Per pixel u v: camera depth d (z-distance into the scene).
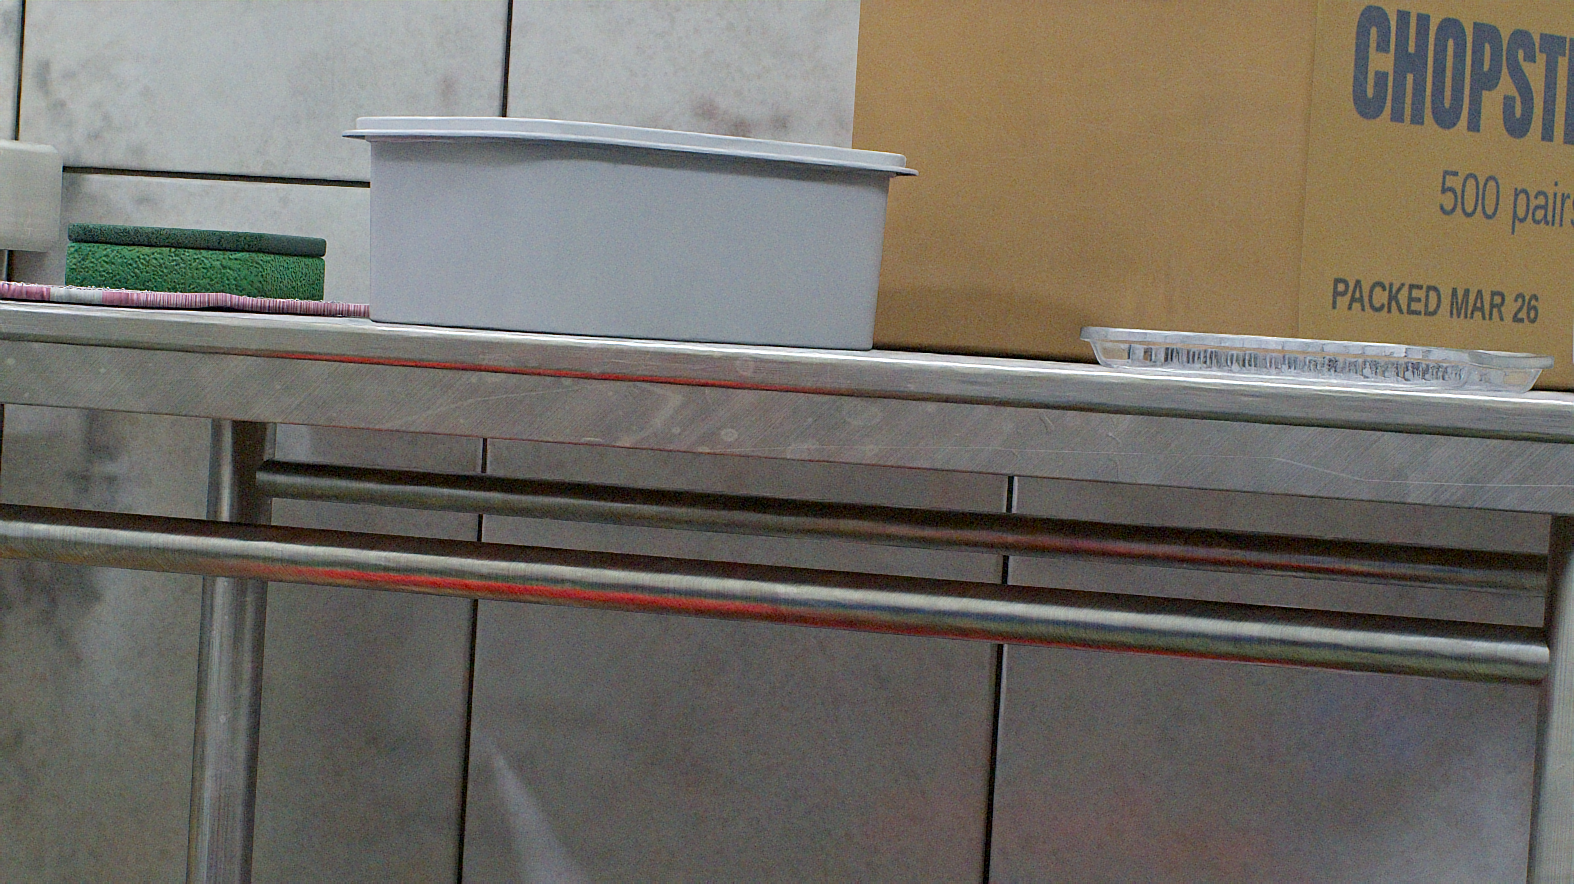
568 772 1.804
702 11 1.780
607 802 1.798
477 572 1.230
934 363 1.146
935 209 1.448
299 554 1.248
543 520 1.806
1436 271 1.381
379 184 1.317
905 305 1.458
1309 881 1.699
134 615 1.871
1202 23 1.361
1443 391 1.141
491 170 1.271
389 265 1.314
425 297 1.299
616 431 1.179
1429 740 1.682
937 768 1.749
